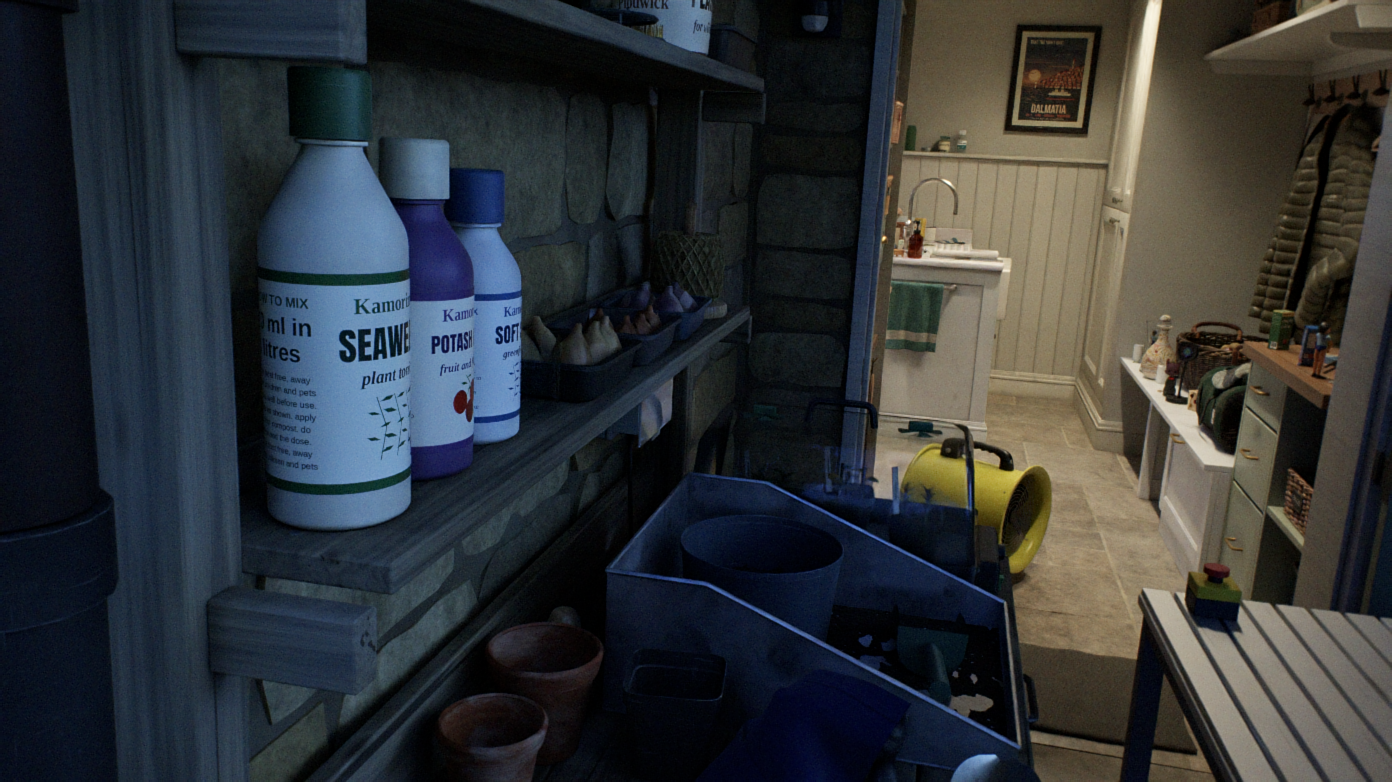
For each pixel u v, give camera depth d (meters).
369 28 0.816
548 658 1.063
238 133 0.677
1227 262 5.327
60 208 0.436
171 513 0.549
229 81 0.667
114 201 0.519
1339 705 1.588
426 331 0.687
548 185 1.190
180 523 0.549
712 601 1.056
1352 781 1.395
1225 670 1.675
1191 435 4.004
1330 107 4.739
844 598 1.382
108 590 0.477
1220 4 5.113
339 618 0.555
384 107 0.852
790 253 2.391
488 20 0.700
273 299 0.590
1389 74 4.128
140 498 0.551
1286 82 5.116
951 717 1.023
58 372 0.443
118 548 0.561
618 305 1.324
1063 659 3.236
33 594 0.445
